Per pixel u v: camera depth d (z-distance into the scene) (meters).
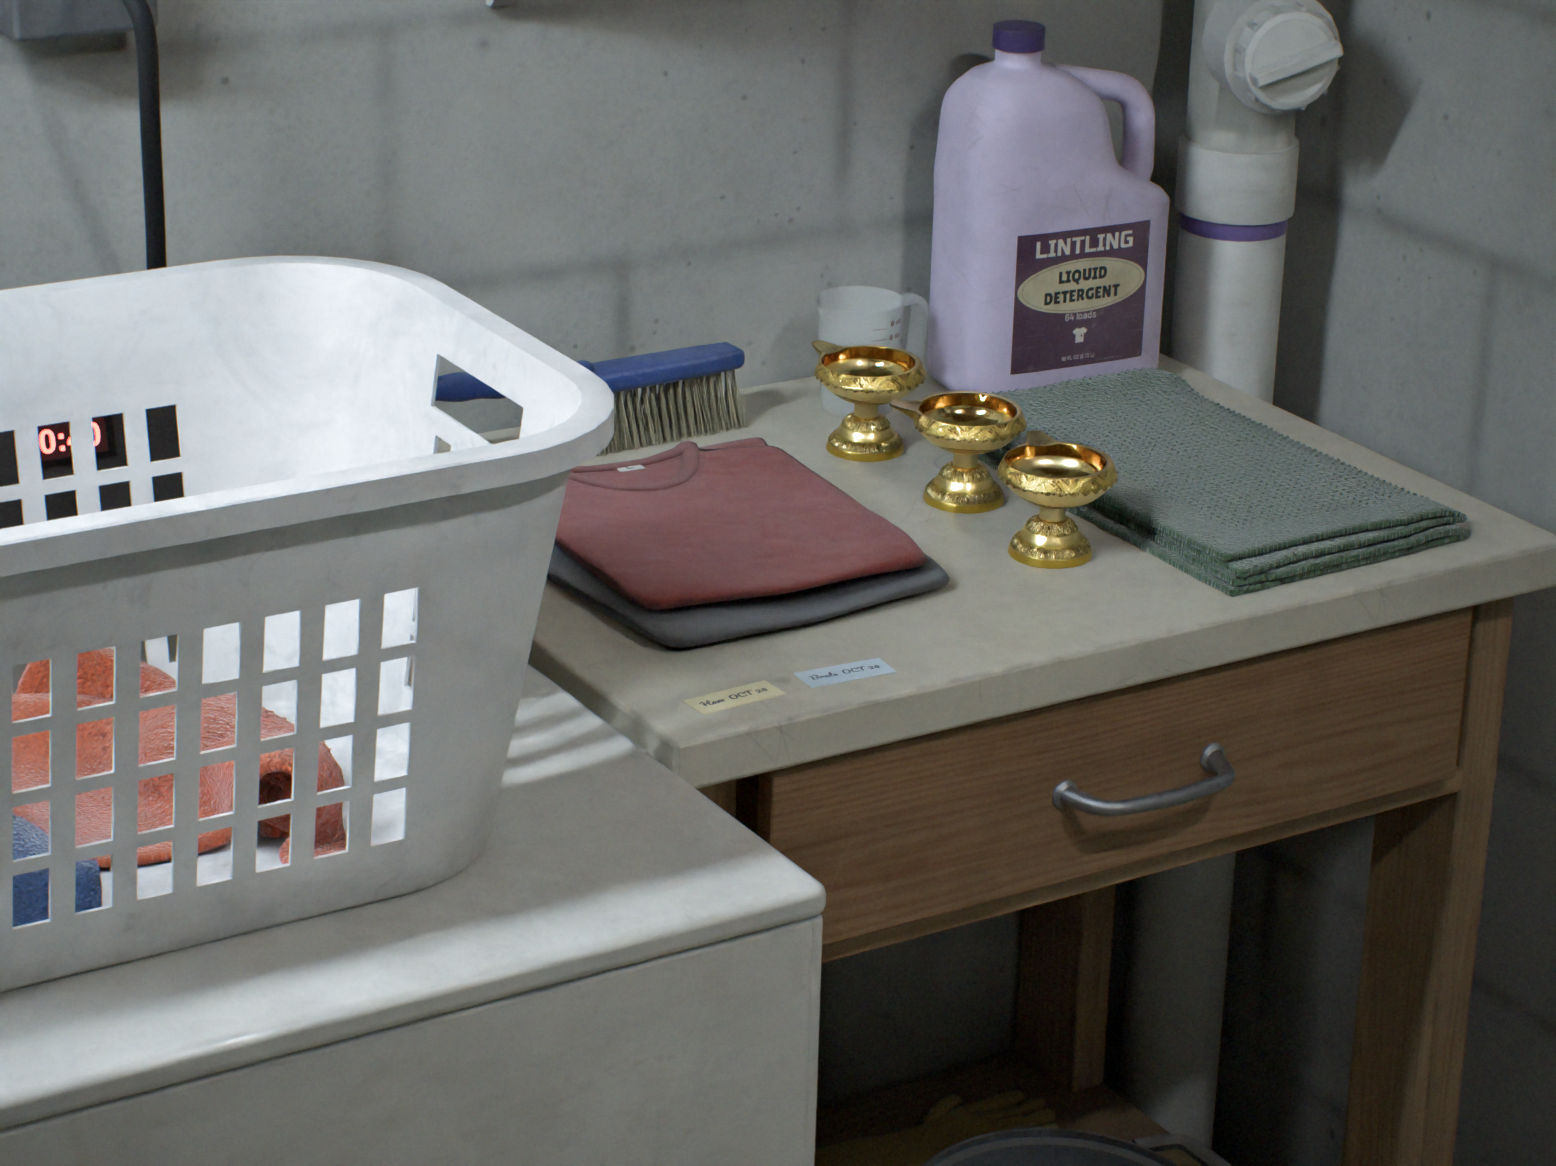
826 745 2.234
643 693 2.242
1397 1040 2.727
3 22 2.364
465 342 2.027
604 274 2.719
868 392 2.629
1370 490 2.569
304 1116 1.826
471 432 2.026
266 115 2.522
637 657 2.296
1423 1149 2.728
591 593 2.361
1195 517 2.506
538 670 2.320
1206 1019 3.143
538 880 1.957
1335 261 2.963
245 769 1.833
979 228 2.736
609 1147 1.944
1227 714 2.434
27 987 1.826
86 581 1.727
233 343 2.112
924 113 2.832
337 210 2.577
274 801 1.969
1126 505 2.524
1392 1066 2.738
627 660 2.291
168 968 1.849
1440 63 2.810
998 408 2.593
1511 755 2.876
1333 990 3.135
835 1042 3.108
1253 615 2.400
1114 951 3.258
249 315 2.114
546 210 2.673
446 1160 1.886
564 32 2.631
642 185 2.711
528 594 1.898
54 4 2.357
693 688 2.251
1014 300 2.757
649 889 1.951
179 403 2.101
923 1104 3.118
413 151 2.595
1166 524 2.490
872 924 2.321
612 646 2.312
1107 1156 2.894
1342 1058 3.140
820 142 2.787
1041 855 2.383
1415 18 2.826
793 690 2.253
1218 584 2.434
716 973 1.944
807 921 1.969
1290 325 3.029
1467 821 2.631
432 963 1.863
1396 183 2.880
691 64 2.700
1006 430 2.540
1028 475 2.439
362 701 1.853
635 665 2.284
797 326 2.834
